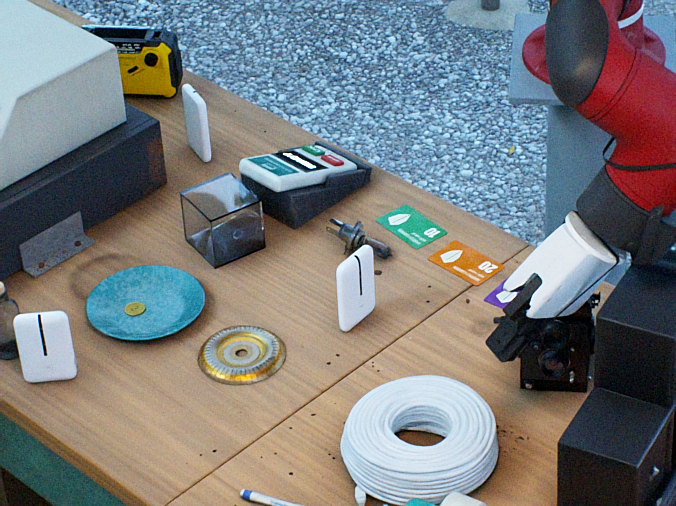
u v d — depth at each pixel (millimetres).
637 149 1813
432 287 2307
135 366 2212
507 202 4016
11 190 2334
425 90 4399
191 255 2383
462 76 4435
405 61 4507
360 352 2214
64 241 2403
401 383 2083
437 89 4400
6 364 2225
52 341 2155
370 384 2167
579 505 1945
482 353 2202
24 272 2370
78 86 2357
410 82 4426
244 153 2565
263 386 2172
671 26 2783
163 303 2300
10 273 2359
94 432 2122
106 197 2433
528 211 3992
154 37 2649
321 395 2155
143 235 2422
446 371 2179
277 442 2095
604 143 2745
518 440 2079
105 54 2369
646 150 1808
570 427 1924
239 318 2276
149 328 2262
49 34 2403
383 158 4175
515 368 2178
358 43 4587
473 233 2393
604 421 1929
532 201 4017
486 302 2279
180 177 2525
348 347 2222
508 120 4277
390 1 4747
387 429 2027
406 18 4674
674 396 1947
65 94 2346
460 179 4095
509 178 4089
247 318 2275
